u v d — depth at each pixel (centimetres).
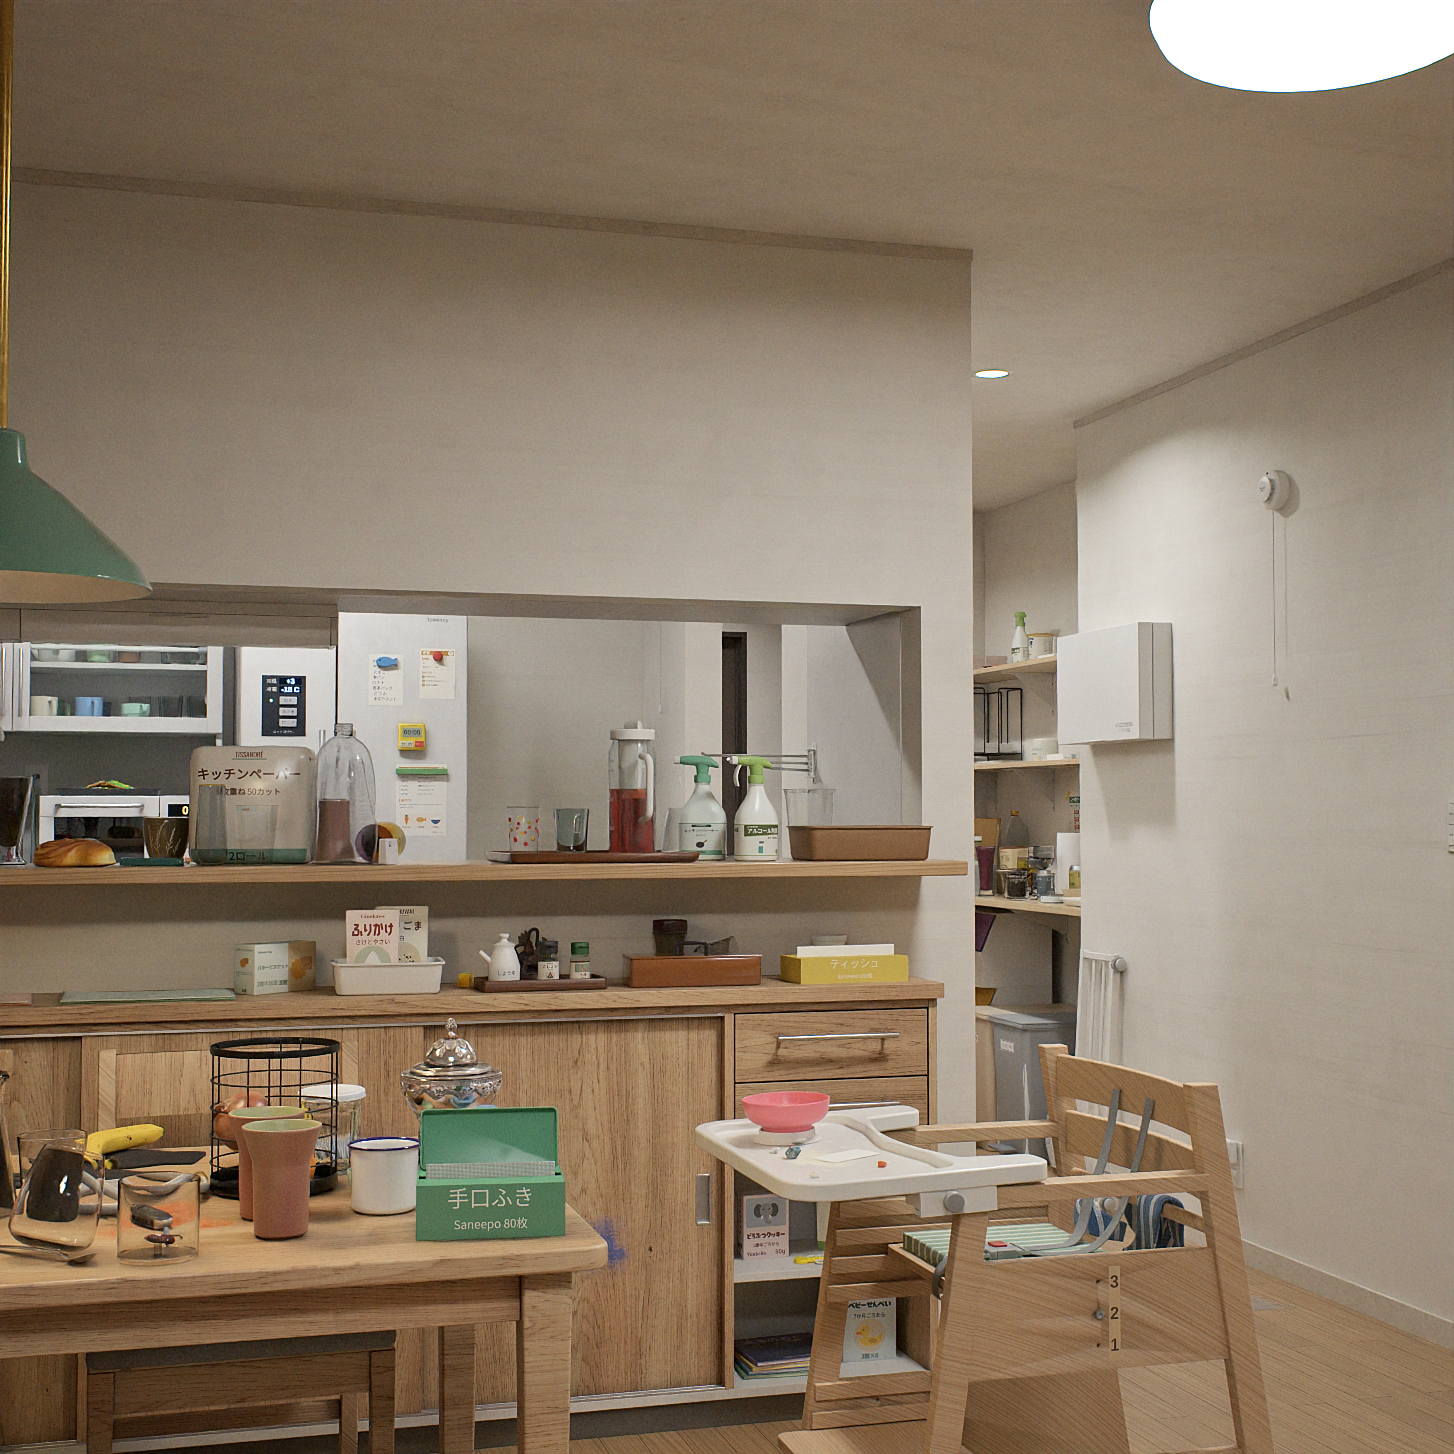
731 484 408.1
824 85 328.5
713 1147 269.6
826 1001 378.9
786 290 413.2
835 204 392.7
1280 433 498.3
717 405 407.9
